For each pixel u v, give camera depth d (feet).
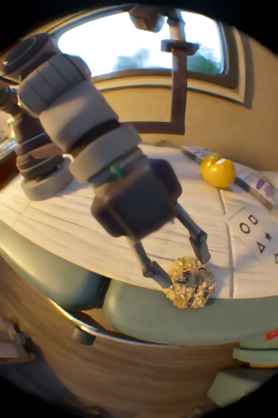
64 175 0.961
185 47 0.216
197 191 0.929
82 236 0.692
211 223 0.725
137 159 0.215
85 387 0.801
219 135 1.498
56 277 0.537
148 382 1.086
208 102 1.191
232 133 1.383
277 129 0.896
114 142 0.174
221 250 0.601
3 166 1.872
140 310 0.452
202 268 0.507
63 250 0.631
